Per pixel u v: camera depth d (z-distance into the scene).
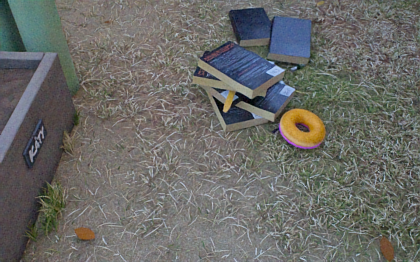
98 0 1.410
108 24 1.330
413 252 0.772
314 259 0.770
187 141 0.975
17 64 0.890
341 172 0.911
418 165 0.910
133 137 0.984
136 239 0.798
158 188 0.880
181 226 0.817
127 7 1.404
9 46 0.980
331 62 1.177
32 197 0.799
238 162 0.930
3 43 0.967
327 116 1.035
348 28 1.313
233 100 0.972
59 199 0.862
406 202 0.849
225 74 0.965
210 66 0.991
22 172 0.757
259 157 0.941
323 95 1.069
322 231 0.810
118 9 1.394
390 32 1.282
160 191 0.875
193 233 0.806
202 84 1.002
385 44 1.240
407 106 1.060
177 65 1.182
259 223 0.807
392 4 1.401
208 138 0.982
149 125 1.013
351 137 0.977
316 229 0.813
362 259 0.761
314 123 0.959
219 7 1.406
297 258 0.771
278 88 1.033
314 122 0.960
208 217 0.831
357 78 1.139
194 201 0.857
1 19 0.935
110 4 1.417
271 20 1.336
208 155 0.945
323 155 0.945
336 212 0.829
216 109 1.027
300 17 1.344
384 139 0.970
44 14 0.911
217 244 0.790
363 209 0.846
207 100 1.077
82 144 0.969
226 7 1.406
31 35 0.932
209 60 1.005
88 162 0.931
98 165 0.925
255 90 0.924
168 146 0.964
